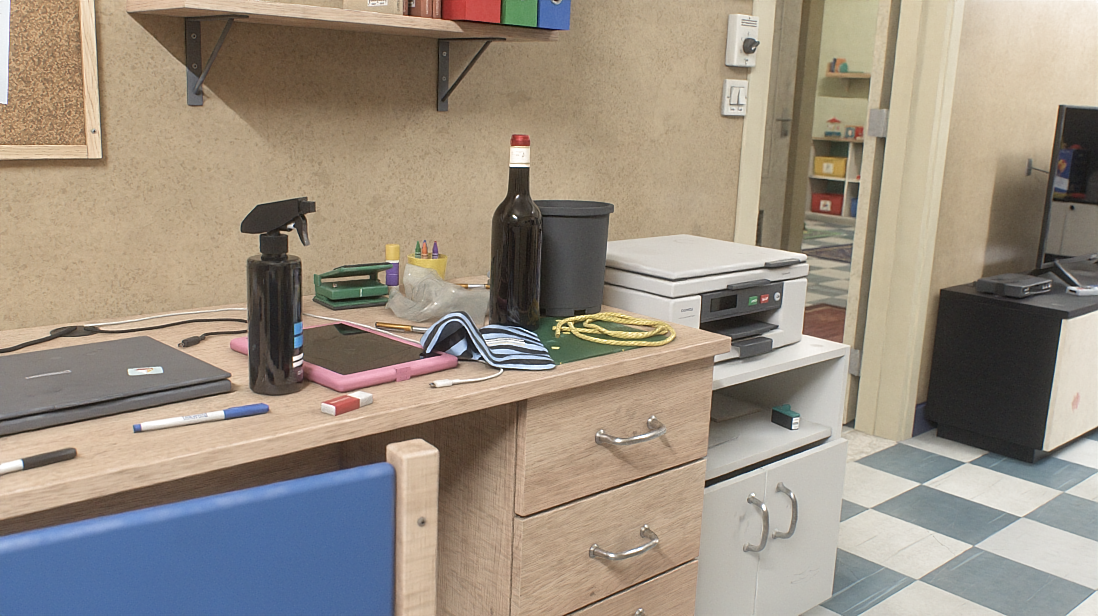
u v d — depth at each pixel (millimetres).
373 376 1218
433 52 1846
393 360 1279
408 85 1822
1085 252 3701
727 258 1945
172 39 1522
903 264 3291
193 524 720
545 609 1407
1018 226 3752
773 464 1951
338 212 1771
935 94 3148
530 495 1345
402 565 825
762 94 2520
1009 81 3481
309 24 1575
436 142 1887
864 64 9621
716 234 2517
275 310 1147
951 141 3272
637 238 2319
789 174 6134
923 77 3171
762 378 2242
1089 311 3185
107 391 1081
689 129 2374
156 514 705
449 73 1878
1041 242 3437
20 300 1443
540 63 2025
